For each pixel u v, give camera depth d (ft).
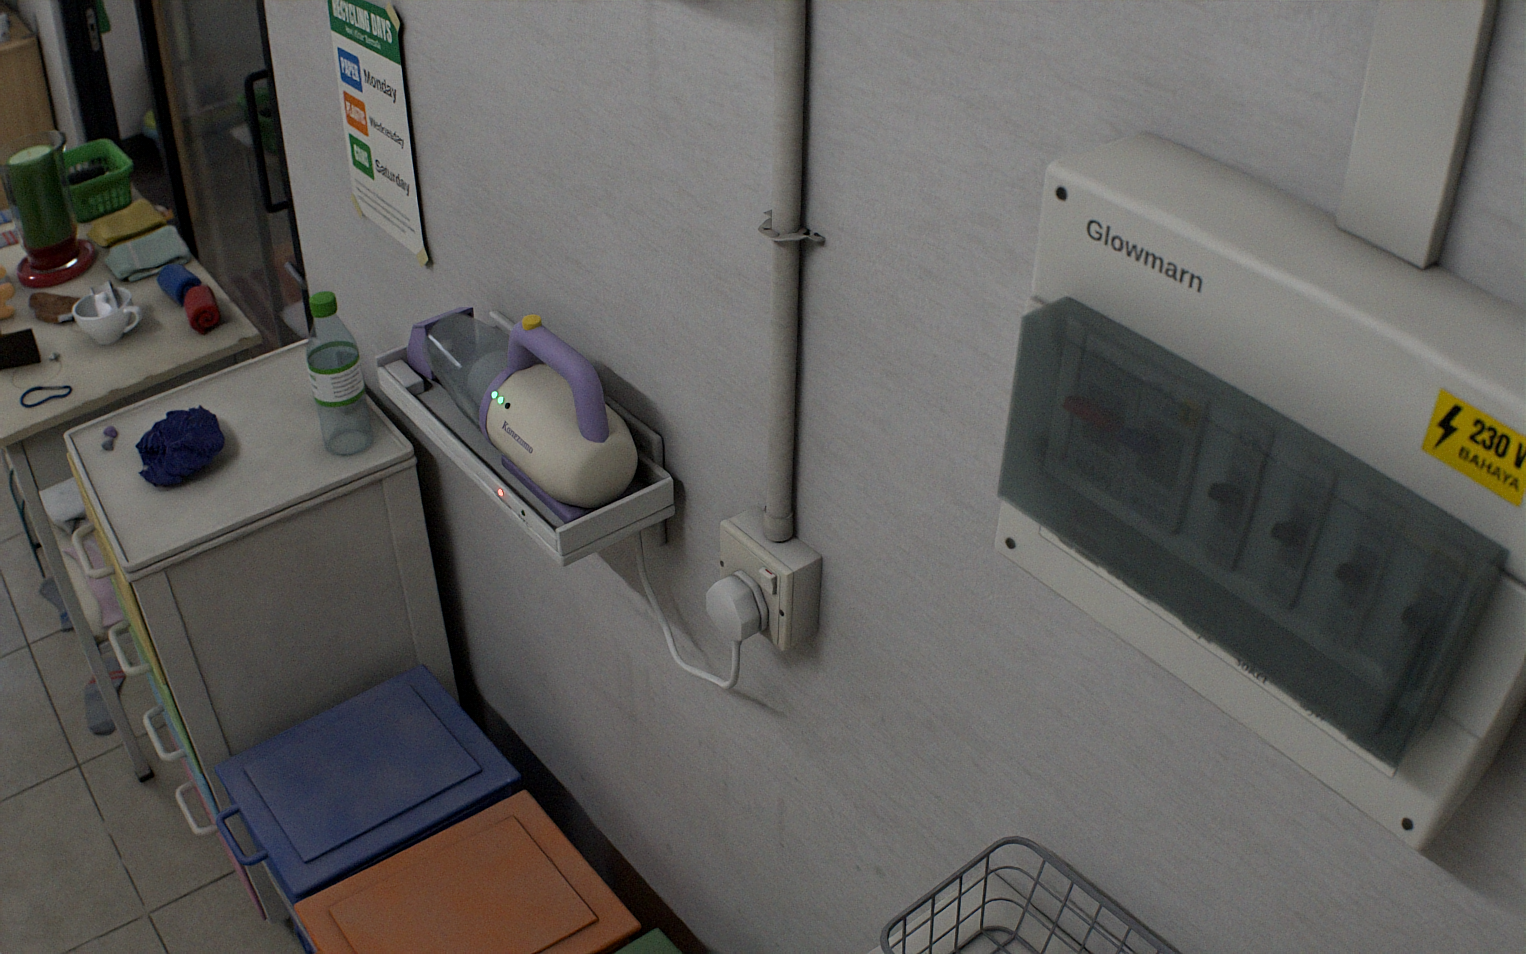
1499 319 1.619
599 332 3.979
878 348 2.942
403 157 4.650
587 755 5.524
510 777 5.364
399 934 4.695
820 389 3.180
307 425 5.599
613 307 3.850
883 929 2.841
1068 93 2.218
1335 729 1.898
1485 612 1.599
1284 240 1.780
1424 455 1.605
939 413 2.857
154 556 4.856
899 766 3.542
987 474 2.805
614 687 4.972
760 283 3.211
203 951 6.335
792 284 3.039
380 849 5.046
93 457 5.424
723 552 3.613
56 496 7.490
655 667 4.591
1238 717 2.070
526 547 5.149
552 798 6.176
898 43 2.506
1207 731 2.531
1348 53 1.737
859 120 2.692
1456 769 1.721
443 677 6.174
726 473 3.691
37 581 8.678
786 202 2.908
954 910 3.251
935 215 2.624
